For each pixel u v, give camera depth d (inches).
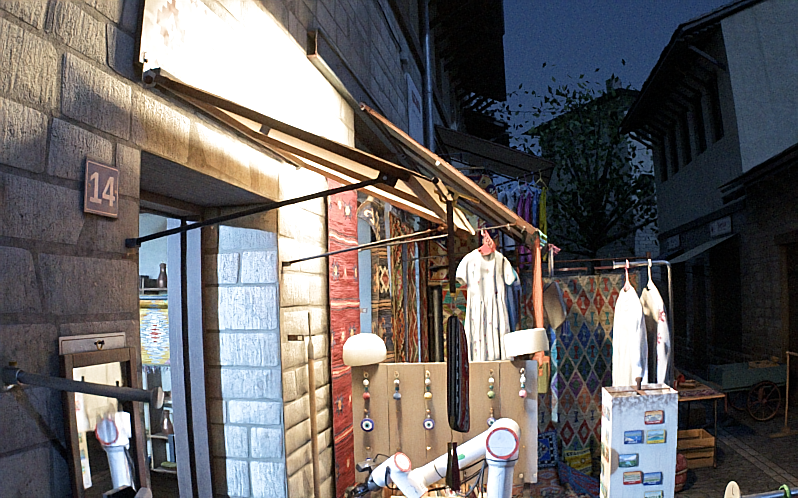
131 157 55.59
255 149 86.11
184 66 63.94
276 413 91.66
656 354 103.88
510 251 276.69
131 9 54.86
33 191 41.96
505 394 103.13
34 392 40.51
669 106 557.16
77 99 47.25
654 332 106.35
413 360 199.78
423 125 262.09
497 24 345.40
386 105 182.68
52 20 43.33
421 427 105.14
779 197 316.91
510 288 172.71
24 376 36.99
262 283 93.62
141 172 67.88
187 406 92.94
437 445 104.42
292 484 92.27
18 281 39.93
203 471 91.73
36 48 41.69
